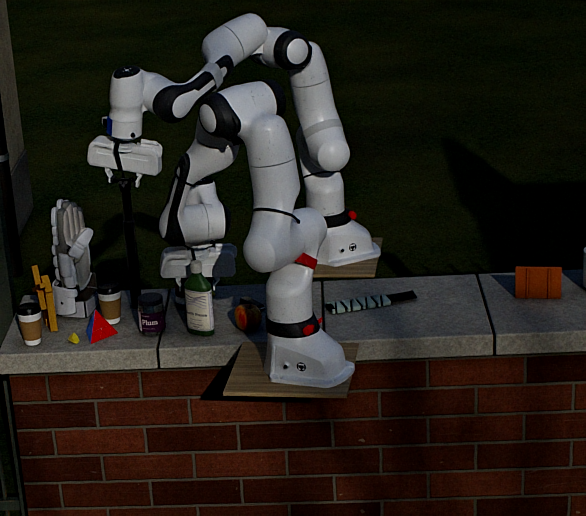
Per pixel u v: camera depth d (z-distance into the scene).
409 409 3.847
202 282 3.833
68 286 4.058
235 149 3.598
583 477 3.851
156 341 3.896
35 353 3.913
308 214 3.506
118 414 3.980
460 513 3.948
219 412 3.933
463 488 3.917
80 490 4.094
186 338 3.889
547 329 3.688
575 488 3.868
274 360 3.571
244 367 3.662
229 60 3.859
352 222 4.240
